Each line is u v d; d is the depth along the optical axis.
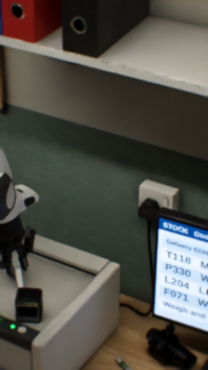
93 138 2.215
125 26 1.858
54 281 2.182
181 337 2.268
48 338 1.970
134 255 2.330
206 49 1.811
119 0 1.798
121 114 2.137
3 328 1.998
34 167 2.363
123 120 2.143
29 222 2.470
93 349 2.195
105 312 2.194
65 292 2.147
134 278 2.368
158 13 1.957
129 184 2.226
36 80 2.220
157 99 2.065
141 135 2.137
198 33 1.879
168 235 2.015
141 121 2.117
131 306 2.357
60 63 2.158
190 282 2.052
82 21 1.827
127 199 2.252
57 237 2.442
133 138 2.153
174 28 1.900
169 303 2.113
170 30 1.891
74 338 2.082
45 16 1.836
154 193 2.150
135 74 1.737
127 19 1.858
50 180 2.355
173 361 2.195
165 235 2.019
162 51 1.801
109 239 2.348
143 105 2.093
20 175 2.403
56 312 2.086
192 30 1.892
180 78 1.698
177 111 2.053
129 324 2.309
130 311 2.351
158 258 2.061
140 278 2.357
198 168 2.098
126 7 1.838
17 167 2.394
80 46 1.775
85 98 2.169
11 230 2.082
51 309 2.095
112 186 2.257
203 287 2.042
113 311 2.236
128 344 2.246
